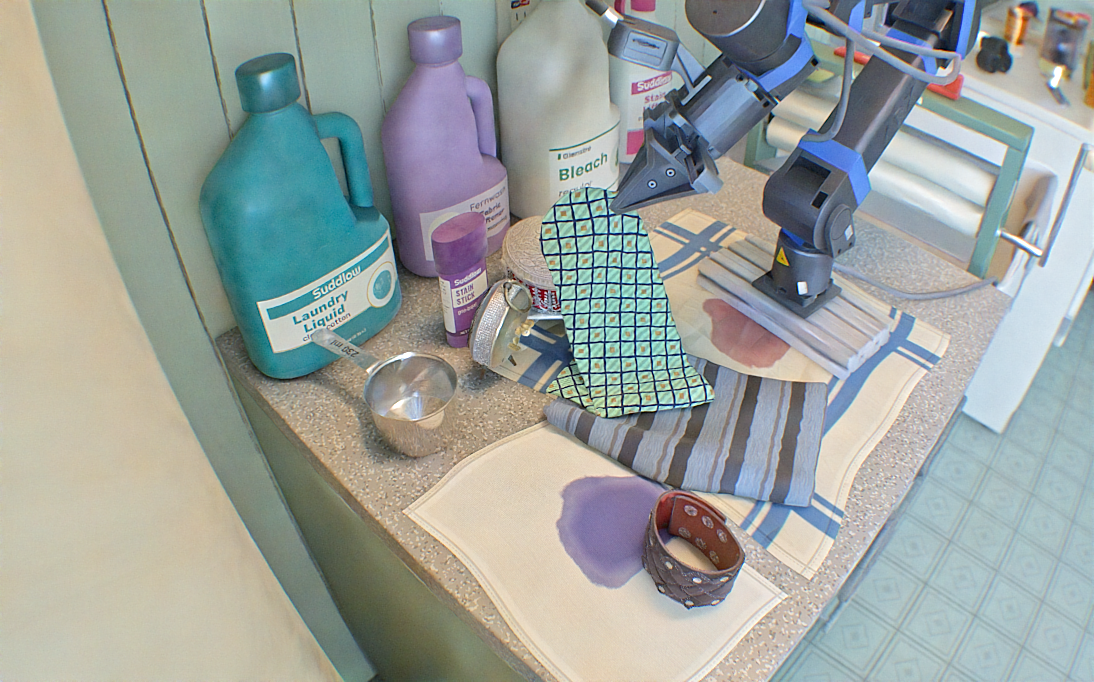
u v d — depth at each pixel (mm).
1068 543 1460
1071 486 1591
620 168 968
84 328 209
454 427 611
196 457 325
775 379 657
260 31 597
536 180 816
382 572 662
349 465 598
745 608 490
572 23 725
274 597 399
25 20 181
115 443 220
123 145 551
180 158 602
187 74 565
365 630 1046
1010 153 713
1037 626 1308
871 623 1378
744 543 533
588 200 574
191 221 643
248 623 323
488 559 528
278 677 347
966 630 1333
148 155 575
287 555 977
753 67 460
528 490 577
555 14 722
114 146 544
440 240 620
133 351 260
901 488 562
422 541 542
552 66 722
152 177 591
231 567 322
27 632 156
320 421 635
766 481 552
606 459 597
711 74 494
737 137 512
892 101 591
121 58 509
